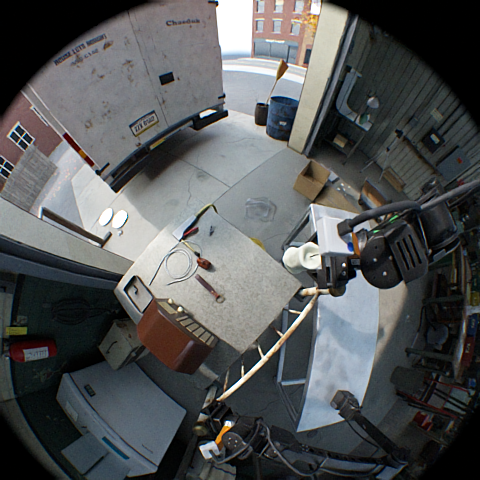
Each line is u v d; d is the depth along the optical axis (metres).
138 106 0.720
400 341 1.152
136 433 0.491
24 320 0.207
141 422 0.614
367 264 0.125
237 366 1.222
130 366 1.078
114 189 1.246
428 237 0.085
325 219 0.124
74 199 1.781
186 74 0.684
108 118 0.604
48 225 0.336
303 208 1.543
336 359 0.568
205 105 1.211
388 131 1.078
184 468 0.396
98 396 0.531
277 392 1.146
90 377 0.604
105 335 0.785
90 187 1.794
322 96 0.791
